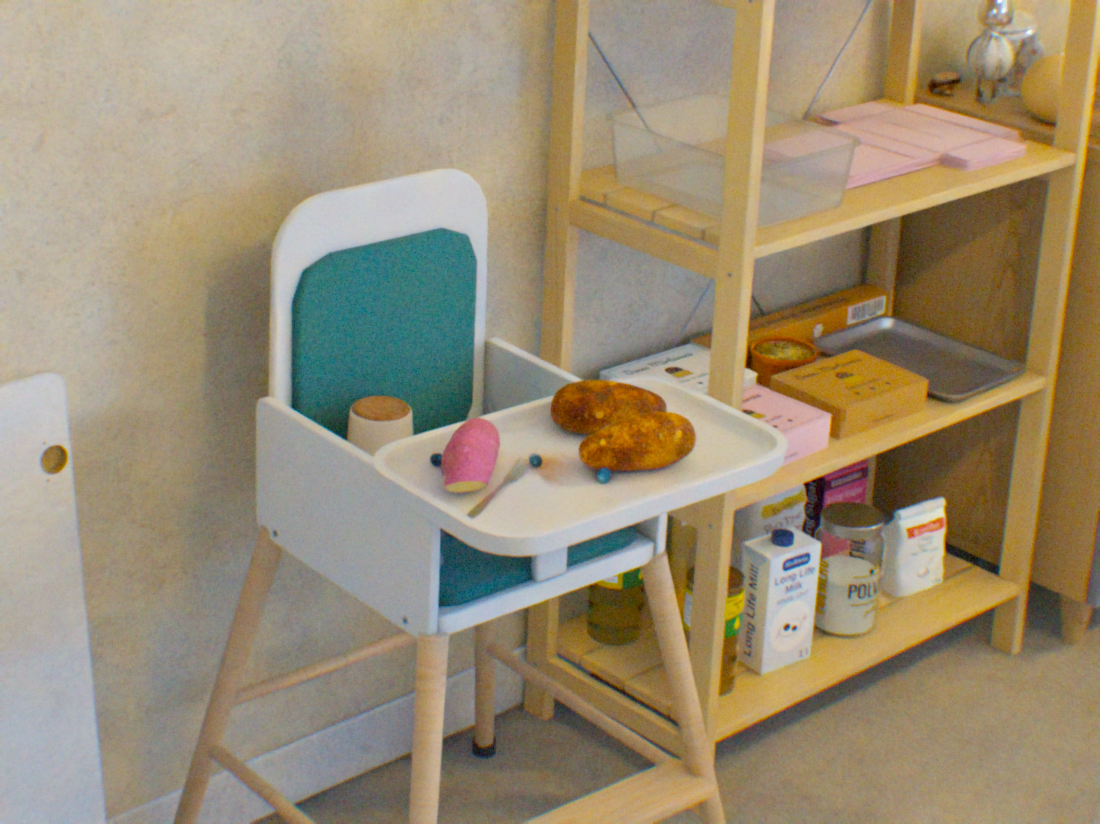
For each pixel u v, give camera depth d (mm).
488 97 2857
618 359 3172
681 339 3252
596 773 3080
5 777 2565
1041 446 3306
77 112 2451
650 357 3153
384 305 2627
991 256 3367
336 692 2984
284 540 2593
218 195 2613
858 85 3358
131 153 2514
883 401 3061
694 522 2882
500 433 2472
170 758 2819
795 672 3119
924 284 3474
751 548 3074
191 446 2695
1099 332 3252
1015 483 3350
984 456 3458
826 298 3399
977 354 3304
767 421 2961
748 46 2636
